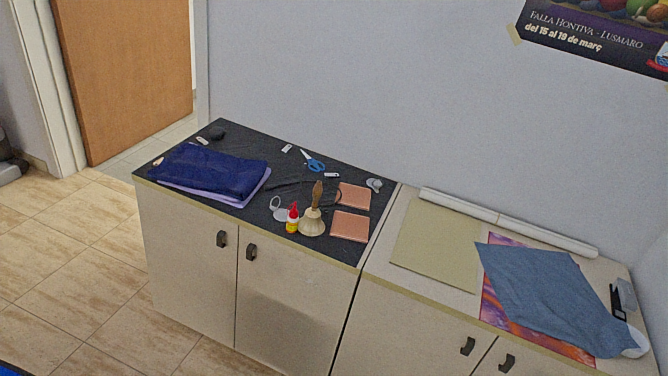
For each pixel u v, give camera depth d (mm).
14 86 1936
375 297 1081
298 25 1259
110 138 2334
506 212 1323
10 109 2043
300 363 1388
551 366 977
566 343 969
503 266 1146
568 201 1228
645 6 928
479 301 1029
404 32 1153
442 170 1331
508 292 1069
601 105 1065
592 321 1040
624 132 1077
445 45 1131
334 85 1318
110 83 2197
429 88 1209
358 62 1248
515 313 1015
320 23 1230
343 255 1073
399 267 1076
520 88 1116
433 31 1123
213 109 1556
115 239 1920
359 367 1272
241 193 1123
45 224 1919
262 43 1336
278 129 1491
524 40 1053
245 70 1413
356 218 1191
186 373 1482
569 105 1093
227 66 1432
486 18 1060
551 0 987
